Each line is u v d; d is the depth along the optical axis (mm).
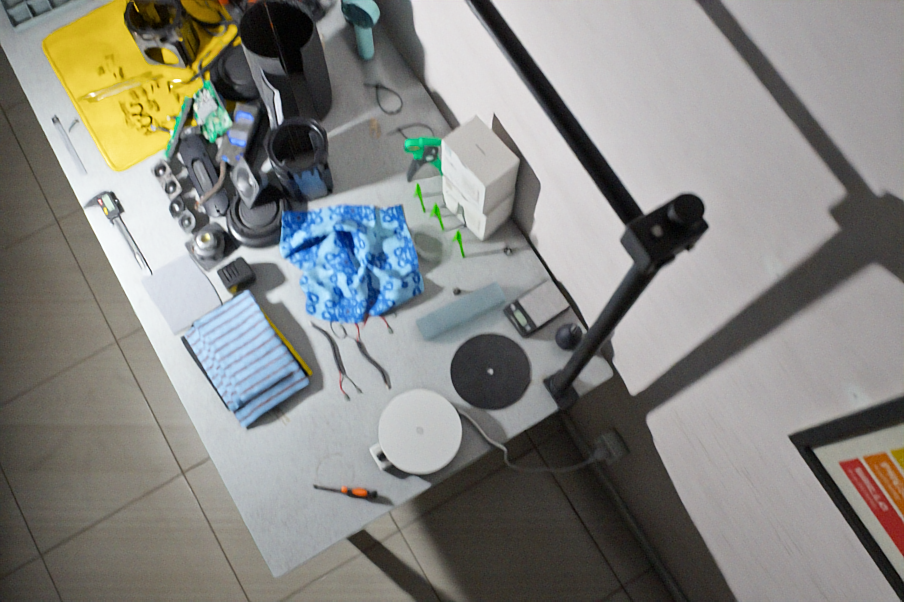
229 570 2336
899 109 676
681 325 1317
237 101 1891
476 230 1788
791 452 1193
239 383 1679
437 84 1839
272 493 1661
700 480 1624
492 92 1546
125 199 1831
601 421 2077
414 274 1782
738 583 1744
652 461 1855
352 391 1718
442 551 2354
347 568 2340
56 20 1956
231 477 1669
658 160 1102
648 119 1068
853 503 1082
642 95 1050
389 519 2377
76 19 1957
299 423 1699
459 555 2351
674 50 931
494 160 1565
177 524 2369
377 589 2325
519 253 1802
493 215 1710
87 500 2385
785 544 1394
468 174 1581
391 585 2328
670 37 925
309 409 1707
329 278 1771
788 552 1400
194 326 1717
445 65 1716
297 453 1683
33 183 2654
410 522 2376
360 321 1753
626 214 860
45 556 2341
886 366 877
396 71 1922
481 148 1572
